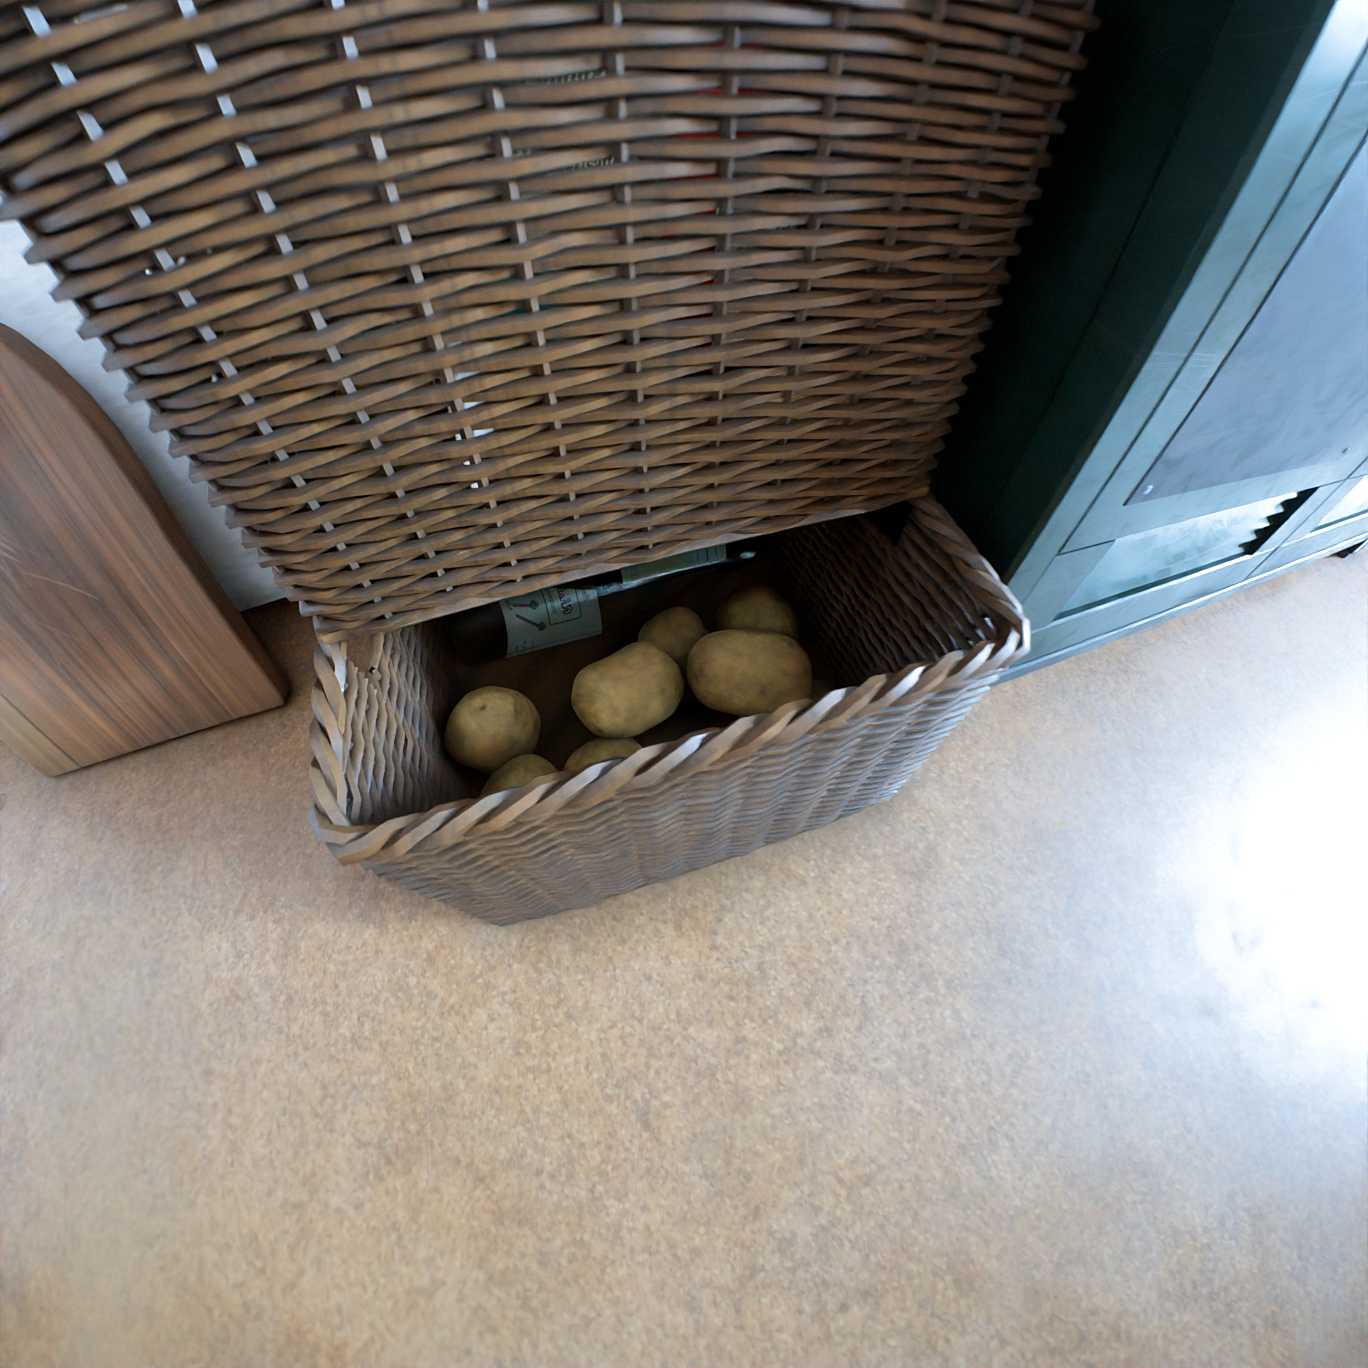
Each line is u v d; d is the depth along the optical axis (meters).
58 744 0.364
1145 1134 0.268
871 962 0.336
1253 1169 0.247
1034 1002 0.318
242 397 0.129
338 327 0.125
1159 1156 0.260
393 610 0.218
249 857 0.362
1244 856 0.362
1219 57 0.096
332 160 0.095
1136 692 0.444
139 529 0.298
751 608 0.416
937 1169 0.269
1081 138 0.147
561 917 0.351
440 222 0.115
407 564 0.201
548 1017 0.318
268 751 0.409
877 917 0.352
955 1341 0.217
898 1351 0.216
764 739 0.203
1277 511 0.340
